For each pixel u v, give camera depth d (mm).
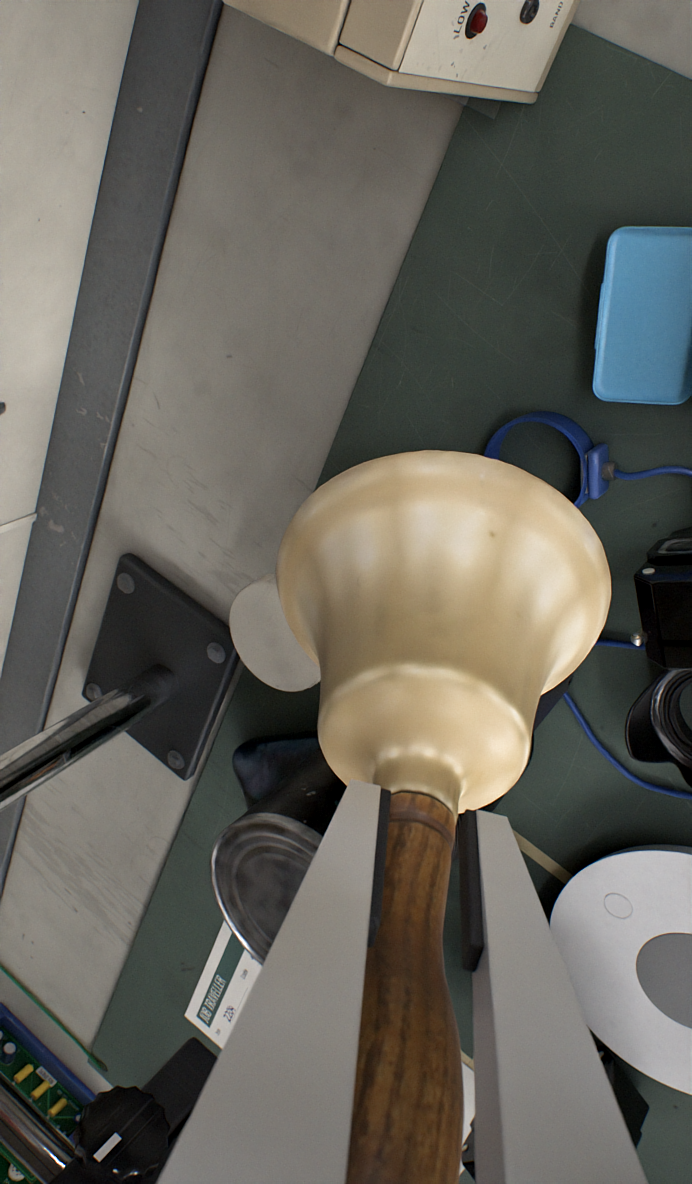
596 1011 637
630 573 542
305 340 607
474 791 195
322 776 500
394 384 581
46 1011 1078
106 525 764
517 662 198
